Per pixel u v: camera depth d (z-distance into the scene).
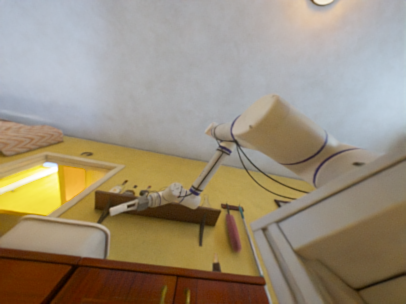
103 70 1.841
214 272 0.485
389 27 1.718
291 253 0.144
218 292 0.440
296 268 0.133
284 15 1.659
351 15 1.669
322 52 1.805
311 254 0.150
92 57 1.785
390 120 2.154
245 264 0.884
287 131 0.279
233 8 1.627
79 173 2.290
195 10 1.629
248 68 1.860
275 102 0.272
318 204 0.167
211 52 1.786
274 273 0.140
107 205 0.977
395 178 0.141
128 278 0.425
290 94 1.990
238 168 2.413
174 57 1.800
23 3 1.582
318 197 0.172
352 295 0.205
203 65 1.838
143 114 2.061
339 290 0.178
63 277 0.402
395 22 1.701
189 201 0.840
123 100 1.984
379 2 1.628
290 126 0.277
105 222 0.949
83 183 2.446
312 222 0.156
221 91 1.960
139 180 1.479
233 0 1.601
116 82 1.897
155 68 1.842
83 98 1.966
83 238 0.547
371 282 0.241
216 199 1.454
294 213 0.178
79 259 0.439
